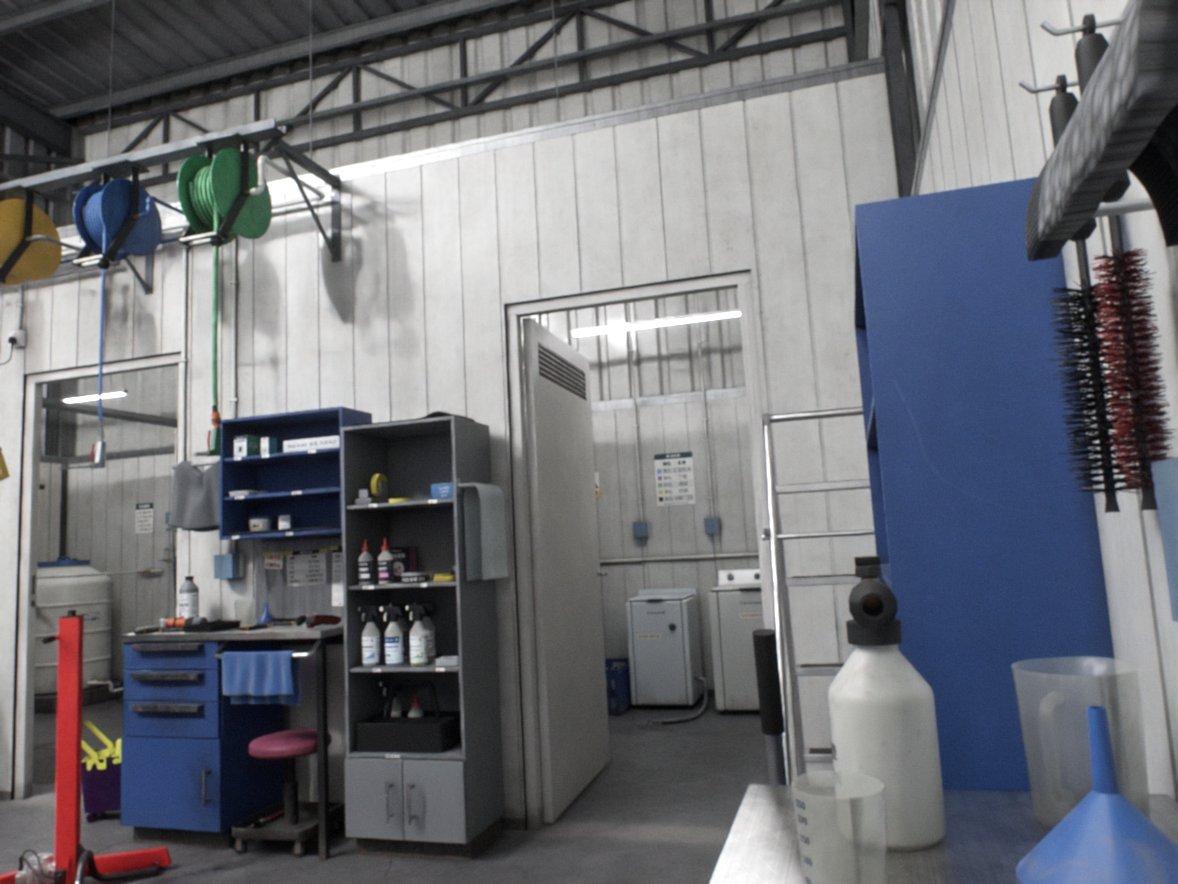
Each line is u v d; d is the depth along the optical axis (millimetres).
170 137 8414
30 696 4387
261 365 4105
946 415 1106
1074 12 939
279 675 3291
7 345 4628
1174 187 523
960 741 1059
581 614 4183
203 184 3514
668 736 4981
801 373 3336
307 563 3870
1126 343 730
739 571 6046
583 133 3730
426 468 3714
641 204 3612
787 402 3340
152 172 8433
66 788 2940
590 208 3680
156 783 3489
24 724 4330
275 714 3759
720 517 6304
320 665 3331
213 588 4047
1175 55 347
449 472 3678
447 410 3779
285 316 4094
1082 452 827
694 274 3509
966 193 1129
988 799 875
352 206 4054
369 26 7529
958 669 1069
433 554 3658
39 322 4575
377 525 3656
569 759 3800
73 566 7442
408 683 3418
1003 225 1111
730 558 6250
